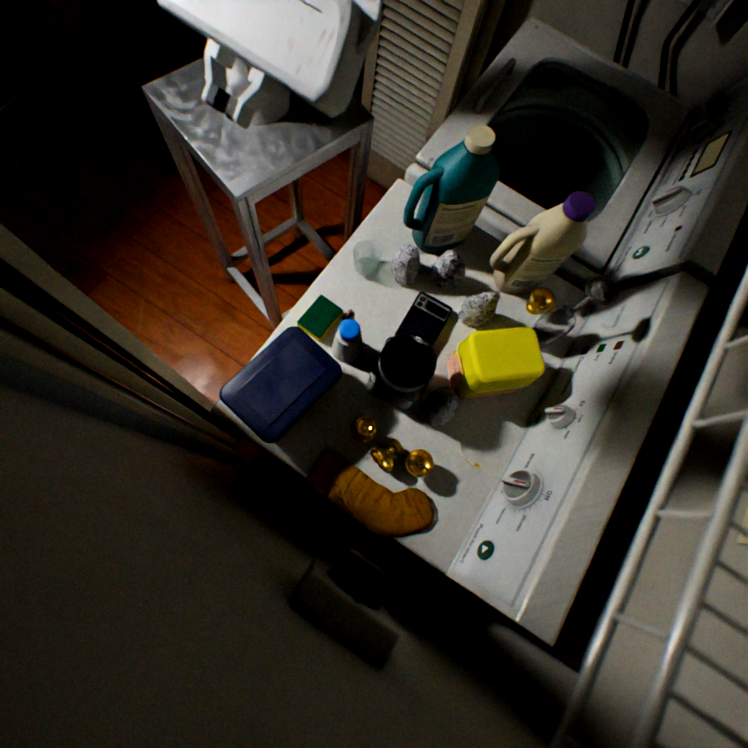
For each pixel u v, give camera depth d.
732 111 0.970
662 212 0.915
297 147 0.979
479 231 0.943
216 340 1.763
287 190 2.002
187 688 0.182
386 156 1.873
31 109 1.910
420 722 0.328
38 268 0.471
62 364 0.528
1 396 0.419
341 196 2.021
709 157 0.922
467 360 0.748
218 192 1.962
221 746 0.162
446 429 0.809
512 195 0.971
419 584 1.014
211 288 1.826
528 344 0.740
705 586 0.198
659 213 0.923
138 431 0.803
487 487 0.786
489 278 0.912
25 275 0.463
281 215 1.960
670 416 0.817
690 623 0.192
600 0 1.141
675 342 0.710
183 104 0.981
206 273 1.843
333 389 0.810
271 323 1.645
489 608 0.999
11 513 0.223
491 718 0.494
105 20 2.183
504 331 0.743
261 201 1.971
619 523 0.764
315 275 1.891
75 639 0.165
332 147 1.014
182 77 1.003
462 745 0.342
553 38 1.130
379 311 0.865
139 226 1.875
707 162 0.915
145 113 2.046
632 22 1.140
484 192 0.755
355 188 1.233
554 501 0.649
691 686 0.483
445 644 0.820
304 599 0.395
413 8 1.302
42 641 0.153
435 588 1.020
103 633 0.180
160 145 2.003
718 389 0.741
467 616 1.075
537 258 0.769
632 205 0.997
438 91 1.491
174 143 1.114
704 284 0.749
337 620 0.393
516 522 0.682
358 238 0.908
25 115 1.922
